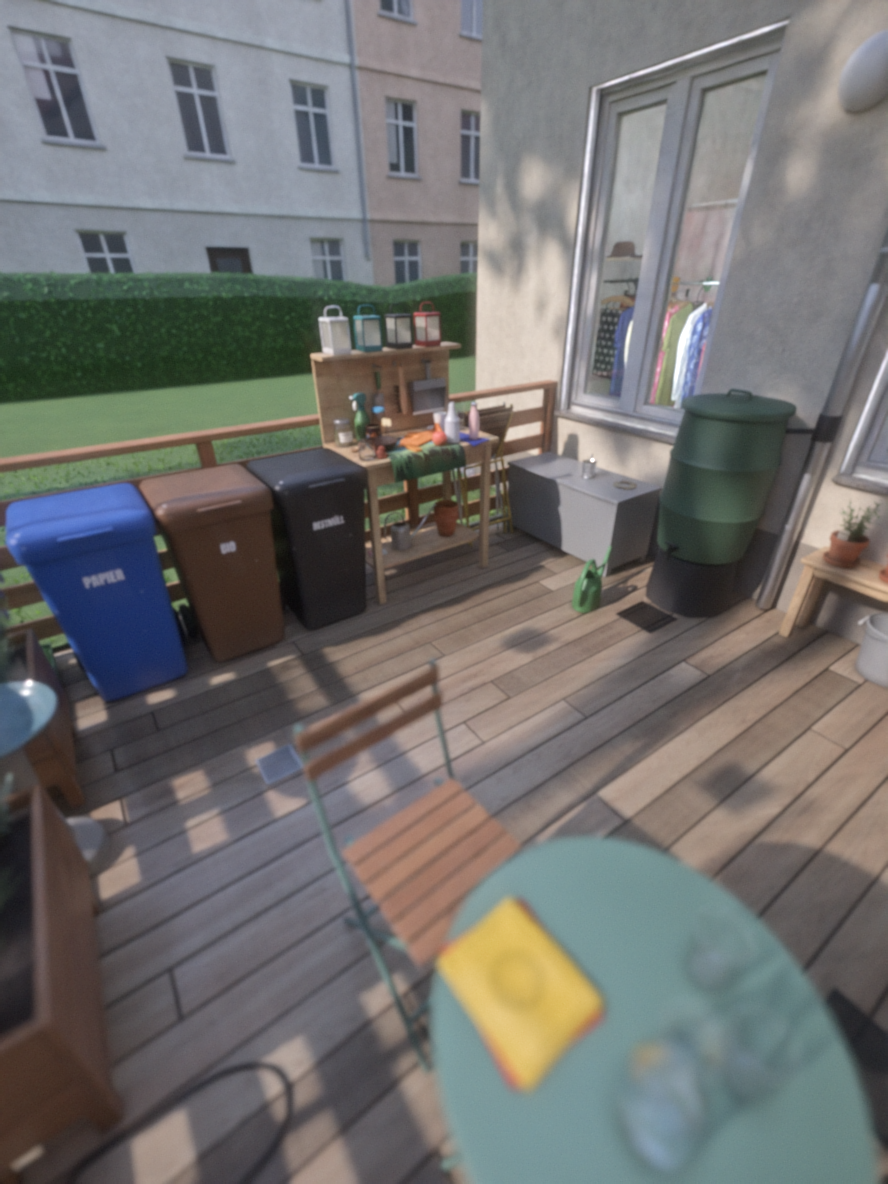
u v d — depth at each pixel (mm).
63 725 1988
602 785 2033
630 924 924
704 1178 673
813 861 1770
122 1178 1181
